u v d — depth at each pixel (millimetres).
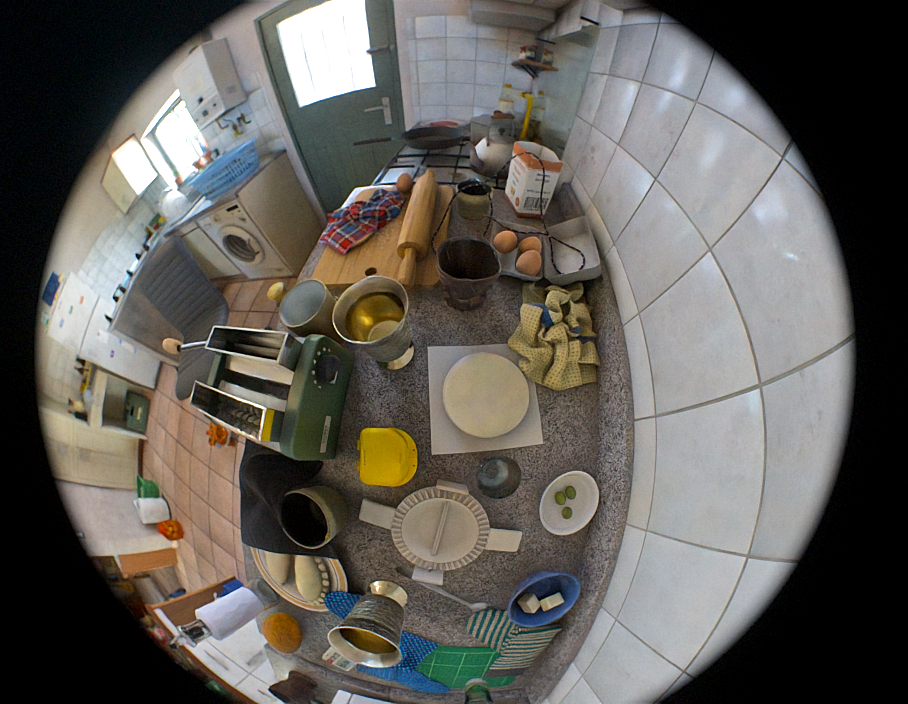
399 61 475
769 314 52
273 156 876
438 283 387
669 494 143
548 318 328
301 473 262
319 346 238
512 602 175
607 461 259
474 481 286
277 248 1246
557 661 102
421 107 772
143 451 903
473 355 333
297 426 202
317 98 626
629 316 277
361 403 325
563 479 274
